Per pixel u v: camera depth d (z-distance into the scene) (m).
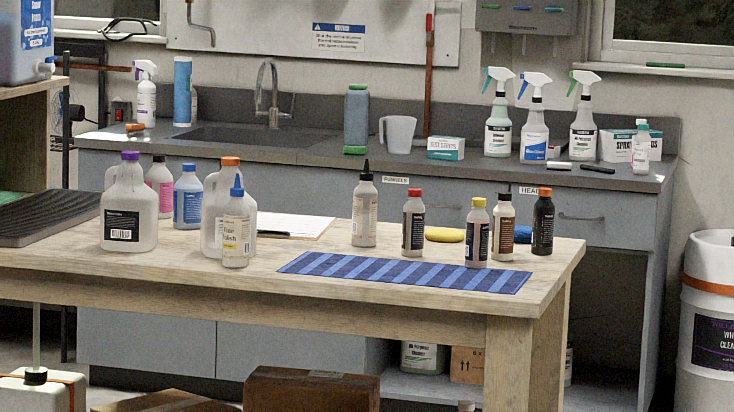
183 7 6.351
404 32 6.152
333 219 4.515
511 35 6.073
